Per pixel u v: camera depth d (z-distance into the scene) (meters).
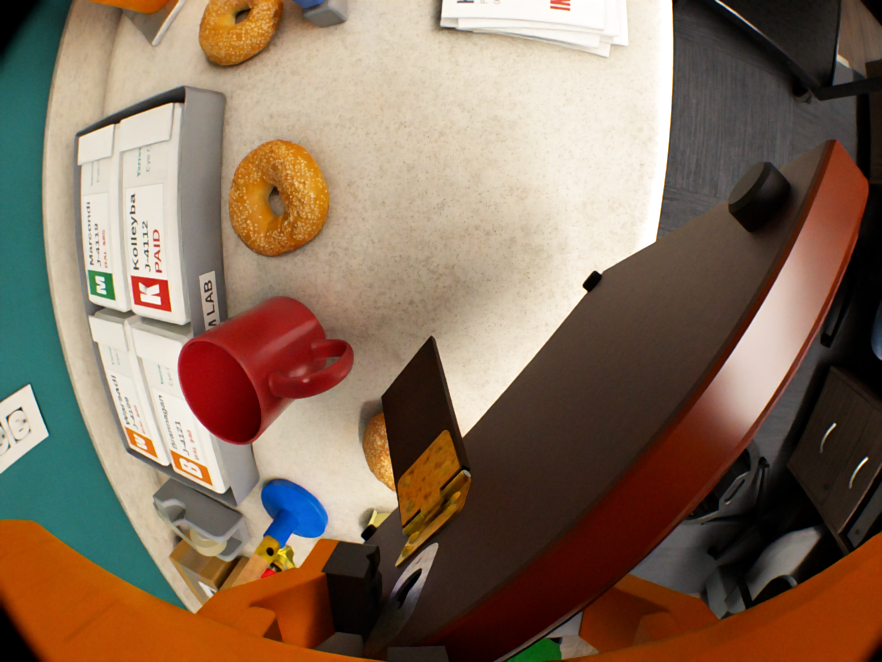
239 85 0.242
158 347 0.278
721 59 0.802
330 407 0.328
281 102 0.244
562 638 1.701
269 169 0.237
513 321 0.275
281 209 0.274
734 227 0.057
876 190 0.764
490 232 0.256
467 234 0.259
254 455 0.371
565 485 0.052
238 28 0.203
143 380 0.315
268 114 0.249
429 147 0.243
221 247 0.290
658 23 0.183
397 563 0.097
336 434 0.337
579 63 0.207
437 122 0.236
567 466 0.057
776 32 0.578
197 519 0.382
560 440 0.069
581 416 0.069
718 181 0.948
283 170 0.235
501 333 0.279
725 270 0.050
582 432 0.062
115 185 0.241
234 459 0.333
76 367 0.301
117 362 0.307
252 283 0.300
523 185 0.242
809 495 0.912
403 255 0.271
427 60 0.222
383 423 0.299
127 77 0.247
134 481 0.396
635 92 0.206
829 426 0.900
